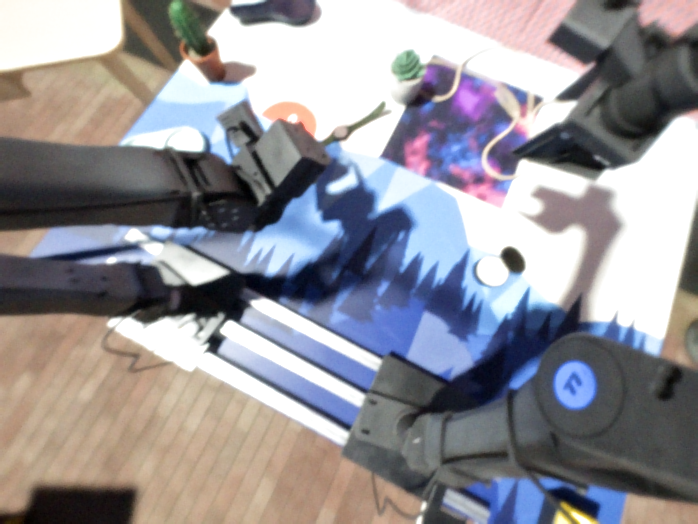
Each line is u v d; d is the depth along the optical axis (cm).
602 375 13.1
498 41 65.7
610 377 12.7
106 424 116.8
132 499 110.8
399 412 44.5
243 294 50.3
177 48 135.9
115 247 53.6
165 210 22.1
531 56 65.3
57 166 17.2
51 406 118.0
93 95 153.6
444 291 52.7
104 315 32.5
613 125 23.2
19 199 15.7
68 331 125.0
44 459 113.5
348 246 54.4
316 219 55.6
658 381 10.9
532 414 17.8
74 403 118.4
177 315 46.0
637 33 19.8
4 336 124.1
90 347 123.6
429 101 62.1
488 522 44.3
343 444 44.8
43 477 112.1
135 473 112.9
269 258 53.6
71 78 155.9
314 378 46.9
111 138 147.6
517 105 62.2
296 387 48.4
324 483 113.1
